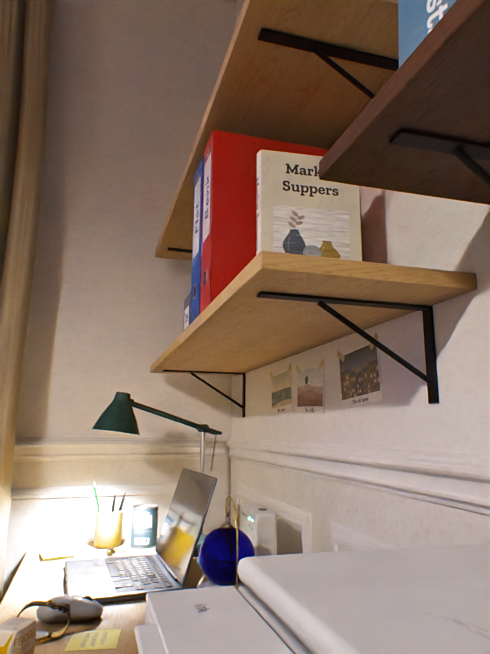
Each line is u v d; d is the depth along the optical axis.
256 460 1.421
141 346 1.711
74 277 1.692
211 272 0.849
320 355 1.090
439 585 0.357
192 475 1.279
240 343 1.069
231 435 1.733
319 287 0.646
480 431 0.633
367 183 0.565
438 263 0.731
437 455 0.692
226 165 0.895
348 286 0.641
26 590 1.079
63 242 1.703
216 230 0.866
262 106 0.918
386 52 0.789
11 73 1.628
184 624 0.340
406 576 0.377
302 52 0.789
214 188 0.880
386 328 0.849
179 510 1.266
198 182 1.007
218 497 1.689
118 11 1.923
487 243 0.642
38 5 1.693
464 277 0.649
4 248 1.557
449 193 0.588
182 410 1.709
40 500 1.535
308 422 1.128
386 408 0.834
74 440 1.585
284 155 0.806
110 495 1.586
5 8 1.662
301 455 1.102
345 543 0.912
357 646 0.255
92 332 1.674
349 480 0.926
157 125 1.881
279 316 0.812
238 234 0.876
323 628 0.280
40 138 1.615
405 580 0.367
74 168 1.762
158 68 1.926
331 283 0.628
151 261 1.776
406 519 0.766
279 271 0.582
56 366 1.623
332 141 1.026
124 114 1.852
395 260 0.837
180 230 1.486
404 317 0.802
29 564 1.282
